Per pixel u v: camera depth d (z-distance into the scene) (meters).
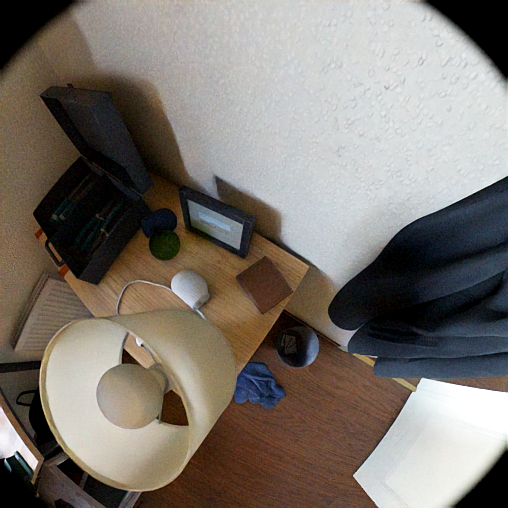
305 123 0.211
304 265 0.519
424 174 0.164
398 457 0.823
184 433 0.209
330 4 0.077
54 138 0.484
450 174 0.140
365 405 1.183
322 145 0.225
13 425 0.346
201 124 0.311
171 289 0.490
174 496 0.924
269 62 0.159
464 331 0.121
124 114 0.397
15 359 0.667
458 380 1.186
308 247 0.474
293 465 1.051
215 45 0.161
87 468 0.084
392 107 0.132
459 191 0.144
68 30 0.161
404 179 0.187
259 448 1.098
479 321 0.108
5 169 0.366
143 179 0.442
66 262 0.426
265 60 0.158
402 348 0.238
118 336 0.242
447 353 0.166
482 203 0.103
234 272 0.510
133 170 0.397
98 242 0.510
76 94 0.239
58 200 0.543
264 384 1.152
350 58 0.115
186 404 0.105
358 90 0.139
